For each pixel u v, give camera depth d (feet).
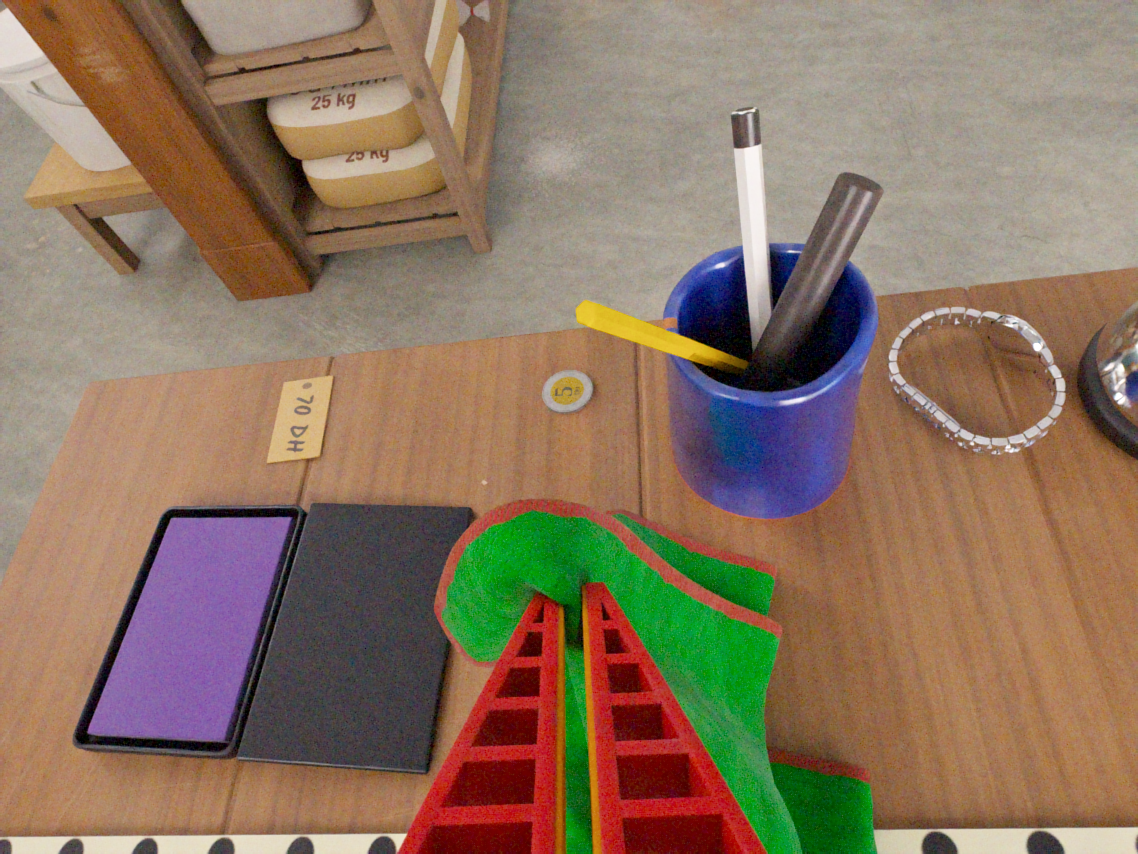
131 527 1.275
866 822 0.841
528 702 0.462
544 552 0.597
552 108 6.587
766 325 0.964
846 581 1.020
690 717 0.678
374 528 1.162
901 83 5.972
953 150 5.496
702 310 1.021
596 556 0.635
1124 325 1.027
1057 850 0.818
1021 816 0.848
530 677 0.502
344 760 0.989
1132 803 0.837
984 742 0.893
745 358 1.151
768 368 0.965
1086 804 0.844
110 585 1.222
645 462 1.173
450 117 5.566
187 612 1.137
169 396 1.420
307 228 5.775
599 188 5.943
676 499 1.127
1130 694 0.892
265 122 5.652
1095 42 5.832
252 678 1.060
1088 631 0.939
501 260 5.712
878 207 5.334
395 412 1.306
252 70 5.541
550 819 0.368
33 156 7.667
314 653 1.068
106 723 1.066
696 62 6.574
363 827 0.963
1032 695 0.910
